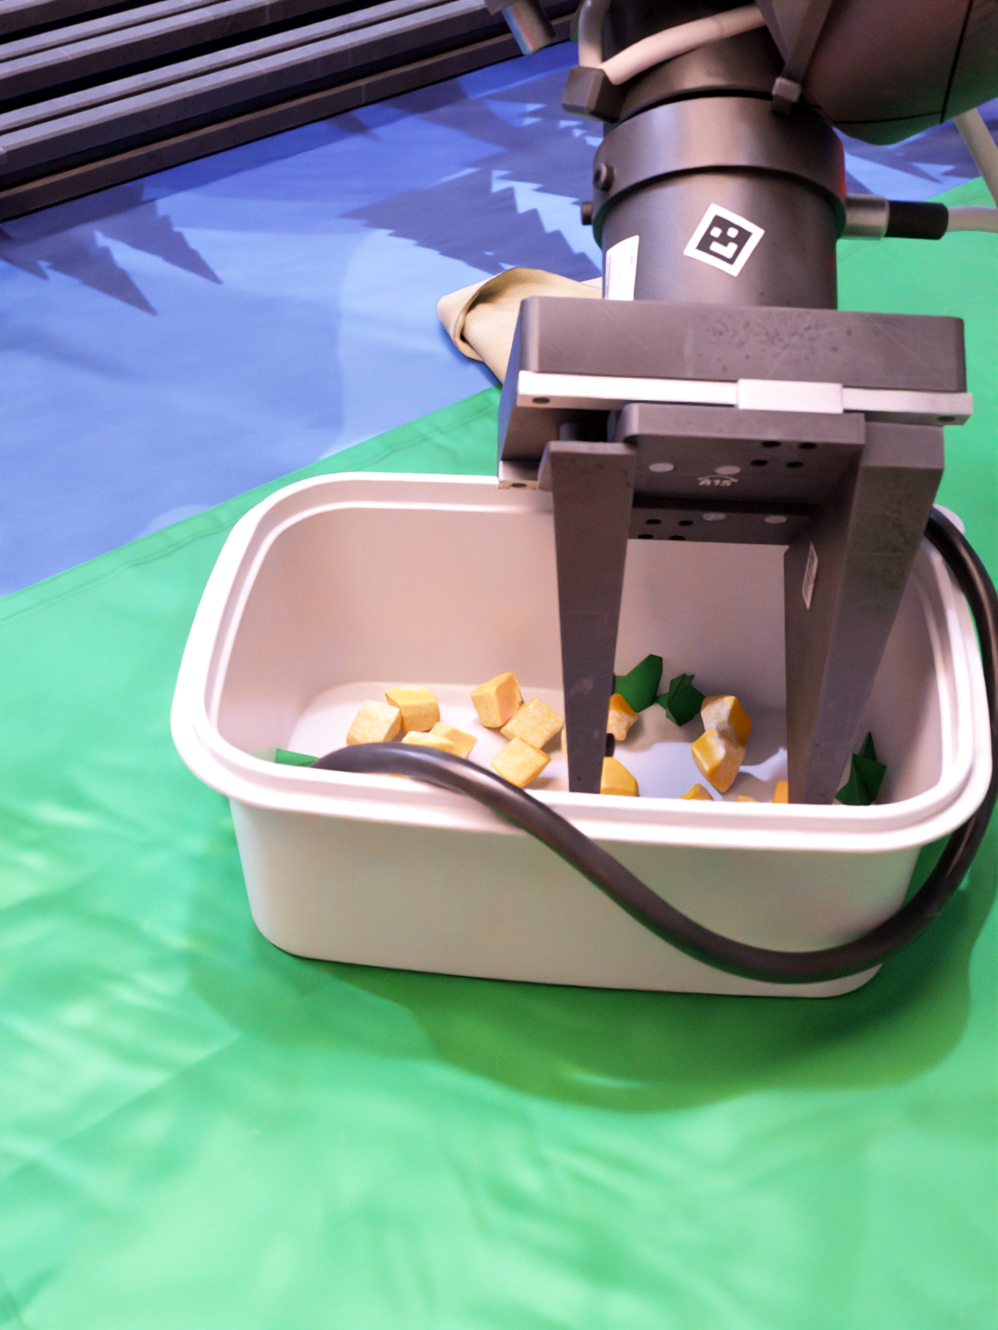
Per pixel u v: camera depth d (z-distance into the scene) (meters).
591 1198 0.401
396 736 0.512
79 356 0.666
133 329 0.681
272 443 0.625
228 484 0.606
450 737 0.493
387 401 0.646
